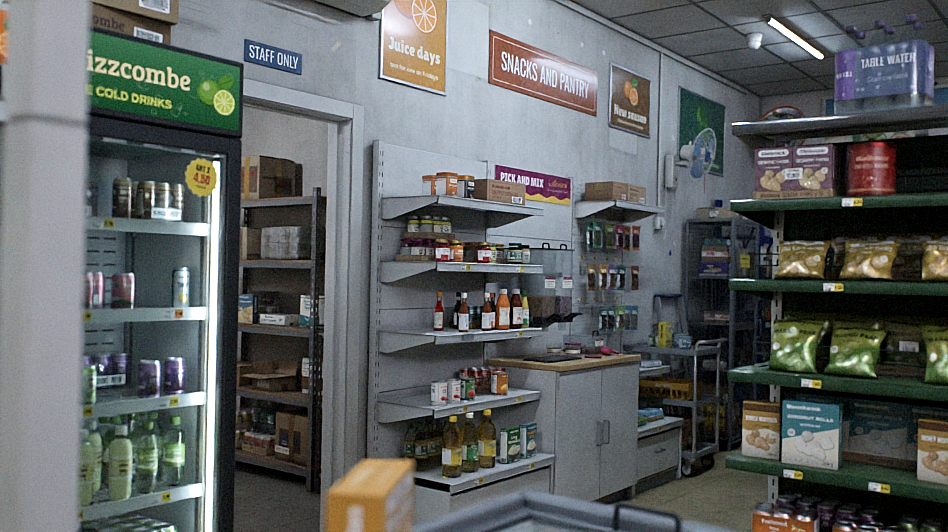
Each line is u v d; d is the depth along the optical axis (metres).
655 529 1.655
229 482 2.660
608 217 5.828
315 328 5.191
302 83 3.771
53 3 1.025
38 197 1.014
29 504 1.010
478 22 4.758
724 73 7.345
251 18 3.552
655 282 6.528
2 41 2.115
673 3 5.494
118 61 2.354
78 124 1.058
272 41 3.639
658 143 6.523
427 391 4.374
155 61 2.442
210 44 3.398
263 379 5.555
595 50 5.771
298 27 3.749
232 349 2.662
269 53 3.621
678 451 5.701
